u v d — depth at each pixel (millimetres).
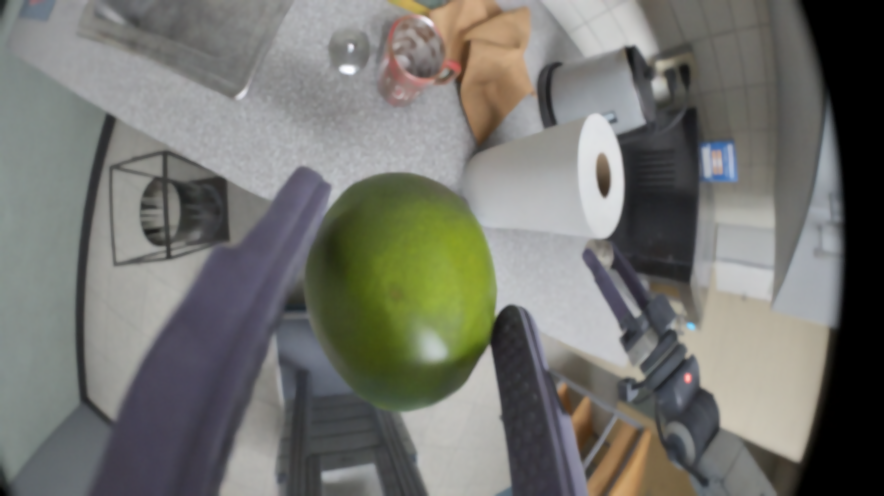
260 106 324
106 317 836
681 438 135
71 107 443
